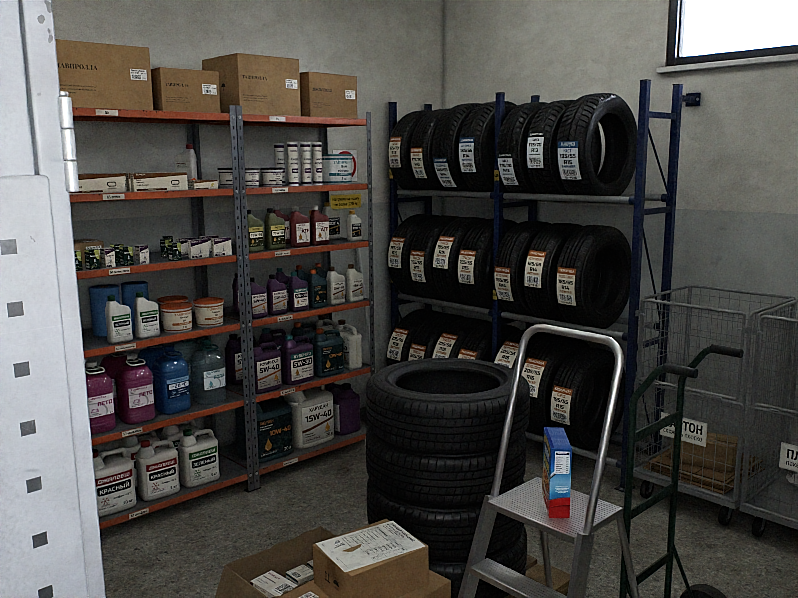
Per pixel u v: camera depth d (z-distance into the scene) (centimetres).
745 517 376.8
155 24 387.4
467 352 470.0
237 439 429.1
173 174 357.6
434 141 462.9
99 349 342.5
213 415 440.0
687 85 410.2
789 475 376.4
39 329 46.6
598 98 395.2
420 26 515.6
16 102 45.4
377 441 281.3
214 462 396.4
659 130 425.3
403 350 508.8
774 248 388.8
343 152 482.9
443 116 465.9
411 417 262.4
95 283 383.3
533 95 457.8
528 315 447.9
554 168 410.5
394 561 236.9
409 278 502.1
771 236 389.0
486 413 261.0
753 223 394.7
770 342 363.6
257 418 415.5
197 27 403.5
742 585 317.1
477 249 452.7
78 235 374.3
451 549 269.5
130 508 368.0
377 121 499.9
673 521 280.2
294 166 406.2
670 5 412.1
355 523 373.9
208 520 378.3
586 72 453.8
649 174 433.2
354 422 466.3
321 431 448.1
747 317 403.6
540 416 431.2
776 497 363.4
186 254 382.7
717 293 413.7
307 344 429.2
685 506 389.2
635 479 422.3
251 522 375.8
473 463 265.1
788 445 335.3
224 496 405.2
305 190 410.6
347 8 470.8
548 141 405.7
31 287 46.0
